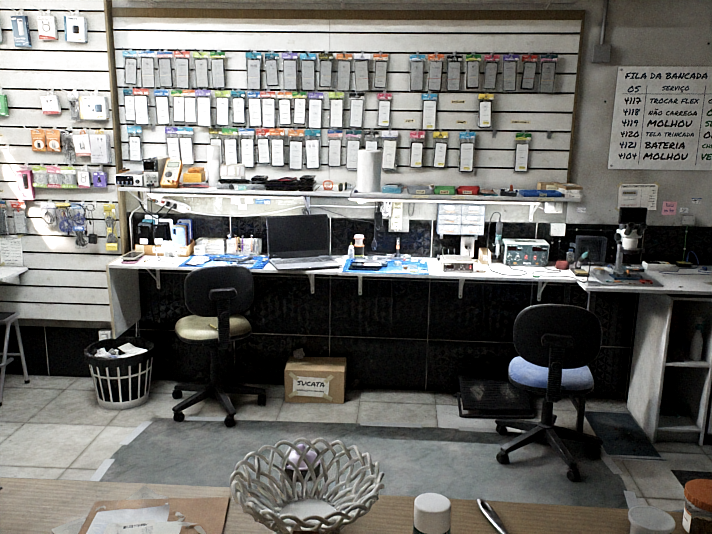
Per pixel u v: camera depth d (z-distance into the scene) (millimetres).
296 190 3737
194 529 1381
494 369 4239
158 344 4359
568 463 3302
